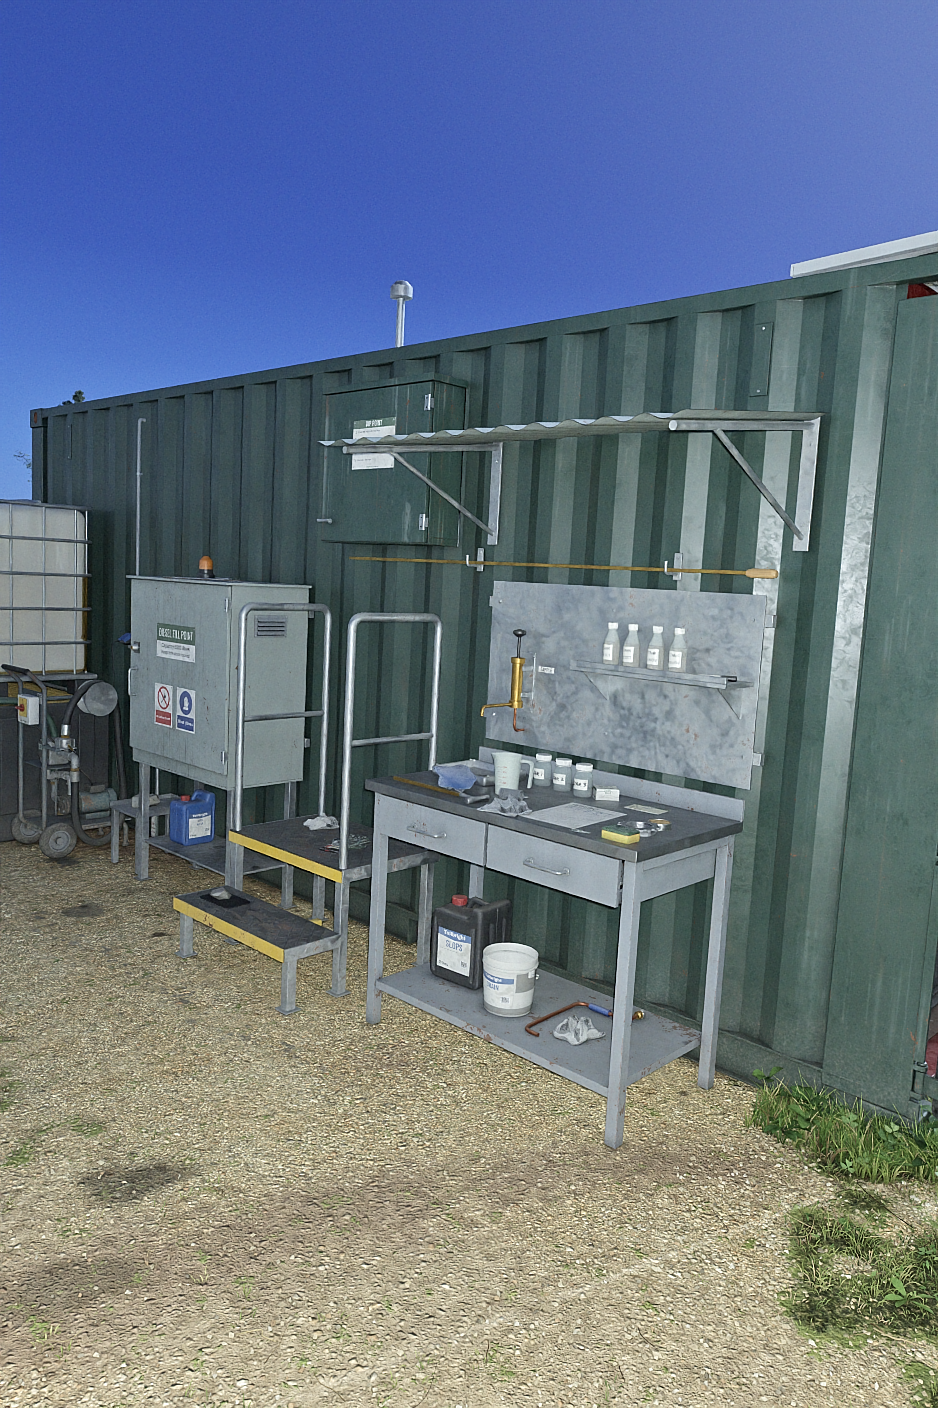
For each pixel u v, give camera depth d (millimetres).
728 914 3352
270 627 4603
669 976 3561
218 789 5462
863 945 3036
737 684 3122
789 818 3190
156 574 5757
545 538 3798
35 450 6750
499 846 3167
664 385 3444
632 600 3500
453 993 3563
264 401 5020
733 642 3242
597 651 3614
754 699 3202
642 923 3585
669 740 3426
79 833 5473
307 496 4810
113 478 6046
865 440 2972
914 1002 2940
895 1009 2979
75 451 6385
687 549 3396
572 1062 3096
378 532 4192
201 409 5404
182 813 5047
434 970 3700
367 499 4228
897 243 3349
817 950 3159
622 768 3656
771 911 3274
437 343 4132
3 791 5688
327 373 4641
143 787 5139
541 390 3791
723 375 3298
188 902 4133
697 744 3352
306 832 4362
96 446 6193
